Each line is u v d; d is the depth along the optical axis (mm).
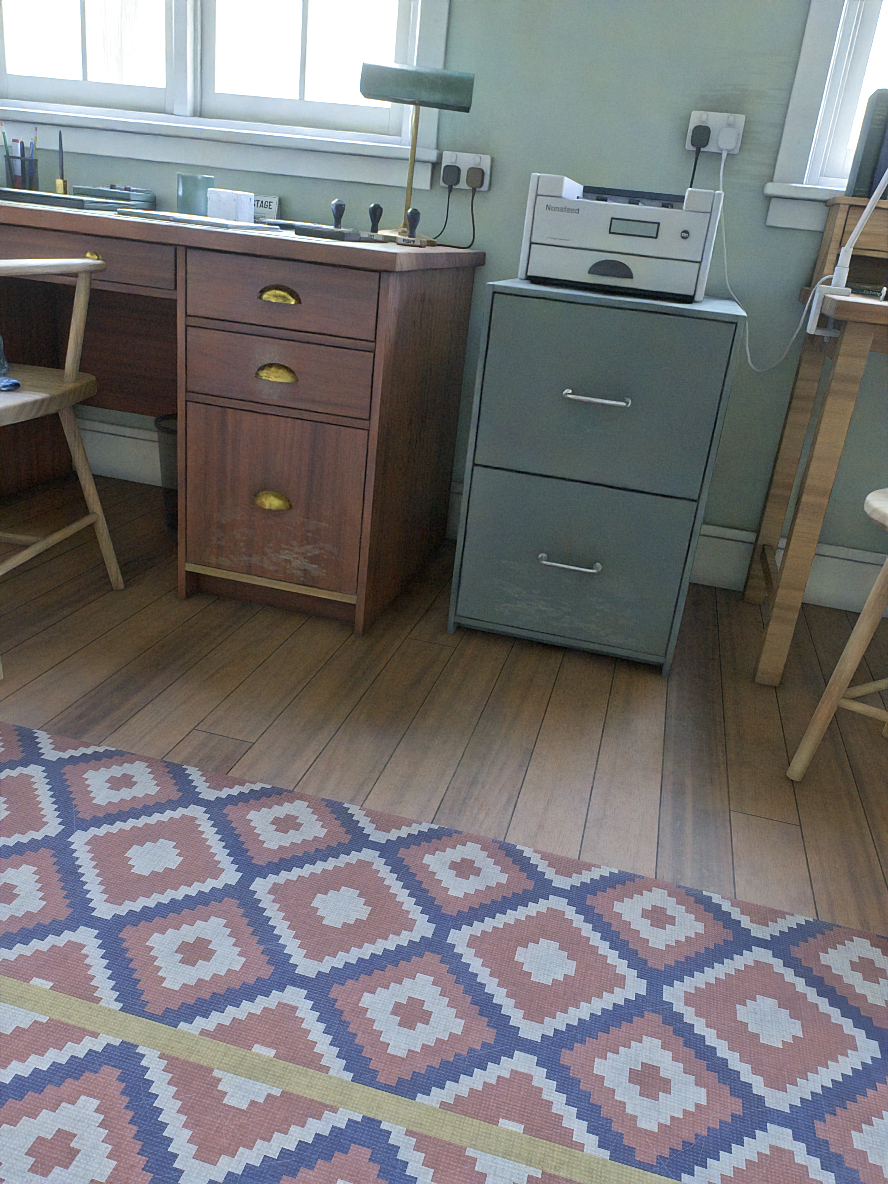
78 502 2512
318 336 1710
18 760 1369
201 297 1741
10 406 1518
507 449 1797
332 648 1839
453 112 2203
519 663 1865
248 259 1694
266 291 1685
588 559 1832
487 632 1992
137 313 2494
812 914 1240
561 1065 967
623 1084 953
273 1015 988
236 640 1828
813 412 2231
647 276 1758
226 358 1770
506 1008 1030
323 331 1705
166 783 1355
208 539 1915
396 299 1701
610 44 2075
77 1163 817
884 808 1504
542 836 1338
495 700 1708
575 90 2123
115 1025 955
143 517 2454
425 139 2224
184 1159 830
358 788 1401
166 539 2317
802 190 2040
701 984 1095
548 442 1772
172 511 2412
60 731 1461
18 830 1223
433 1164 850
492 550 1875
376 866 1231
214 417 1818
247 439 1816
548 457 1782
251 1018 981
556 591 1871
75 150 2449
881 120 1857
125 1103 875
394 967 1069
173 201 2444
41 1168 809
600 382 1710
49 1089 880
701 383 1667
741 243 2146
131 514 2466
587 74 2106
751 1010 1065
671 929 1178
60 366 2606
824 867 1340
